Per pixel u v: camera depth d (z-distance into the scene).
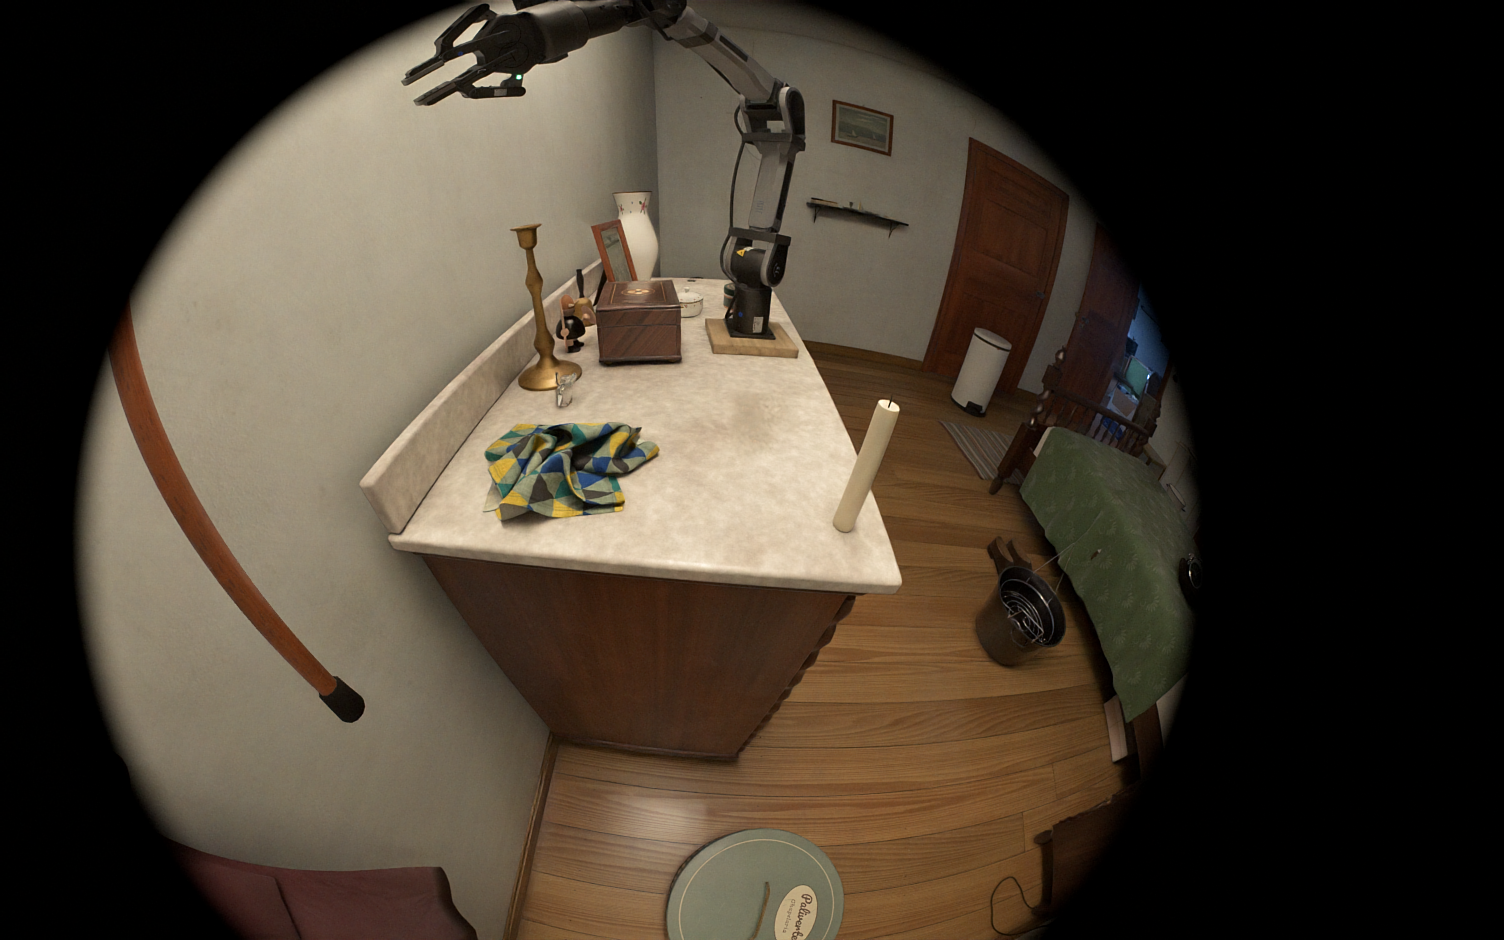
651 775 1.002
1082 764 0.743
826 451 0.430
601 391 0.538
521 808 0.808
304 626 0.281
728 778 0.983
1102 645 0.865
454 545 0.358
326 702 0.234
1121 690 0.703
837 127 1.544
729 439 0.448
